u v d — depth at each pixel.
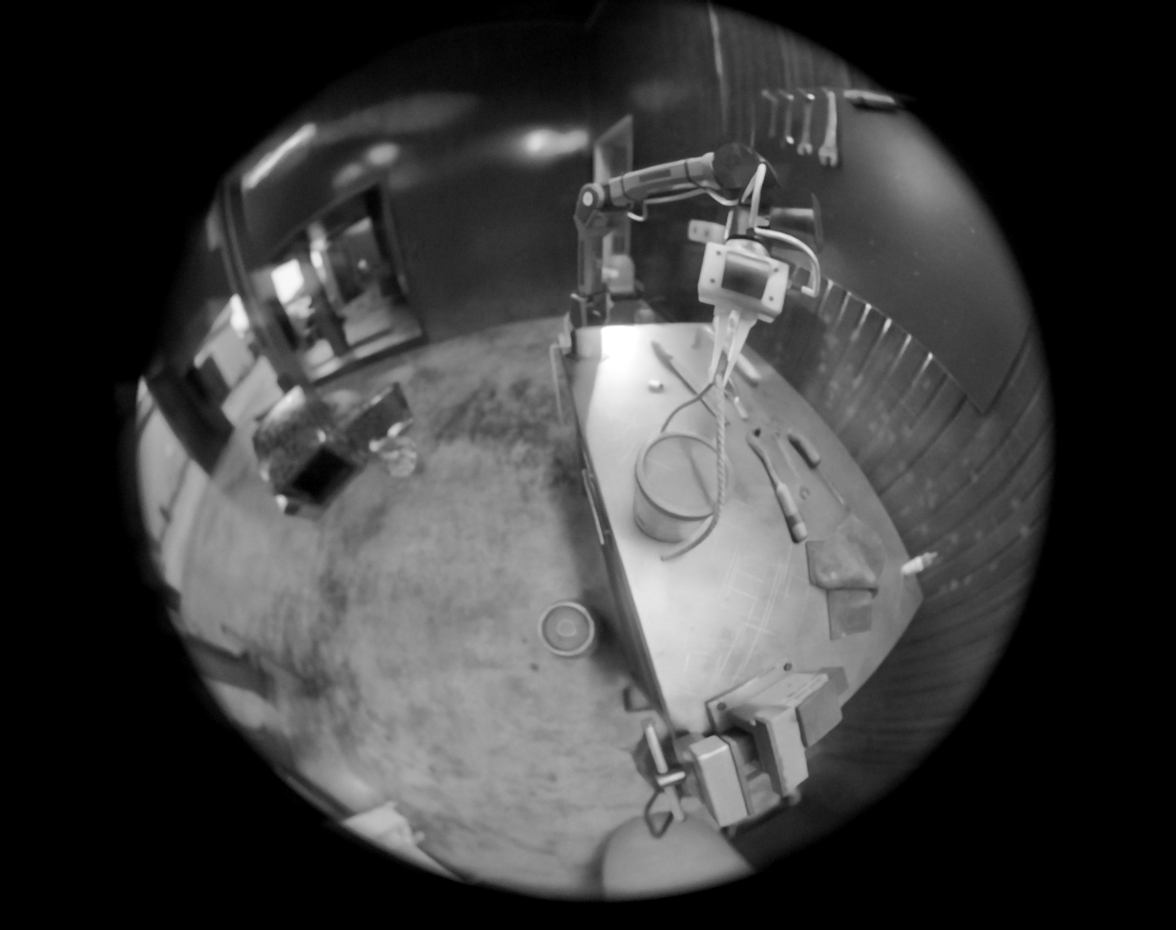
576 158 1.595
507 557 1.210
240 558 0.722
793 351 0.600
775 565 0.322
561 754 0.568
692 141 0.532
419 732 0.521
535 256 2.403
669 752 0.436
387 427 1.546
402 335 2.731
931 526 0.216
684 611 0.295
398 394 1.363
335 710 0.397
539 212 2.017
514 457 1.625
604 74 0.563
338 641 0.724
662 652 0.261
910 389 0.268
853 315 0.368
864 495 0.379
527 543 1.263
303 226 0.901
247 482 1.316
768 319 0.238
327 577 0.968
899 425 0.312
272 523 1.094
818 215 0.137
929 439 0.233
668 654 0.258
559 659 0.892
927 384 0.220
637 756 0.556
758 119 0.240
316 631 0.704
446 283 2.326
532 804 0.334
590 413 0.541
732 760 0.088
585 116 1.184
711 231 0.686
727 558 0.339
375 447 1.468
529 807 0.316
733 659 0.241
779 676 0.200
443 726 0.584
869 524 0.334
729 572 0.325
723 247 0.212
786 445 0.479
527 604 1.059
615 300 1.395
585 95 0.952
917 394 0.251
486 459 1.615
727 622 0.277
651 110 0.569
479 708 0.692
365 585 1.003
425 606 0.996
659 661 0.253
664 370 0.644
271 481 0.685
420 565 1.139
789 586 0.296
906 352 0.256
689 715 0.196
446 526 1.304
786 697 0.146
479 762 0.480
